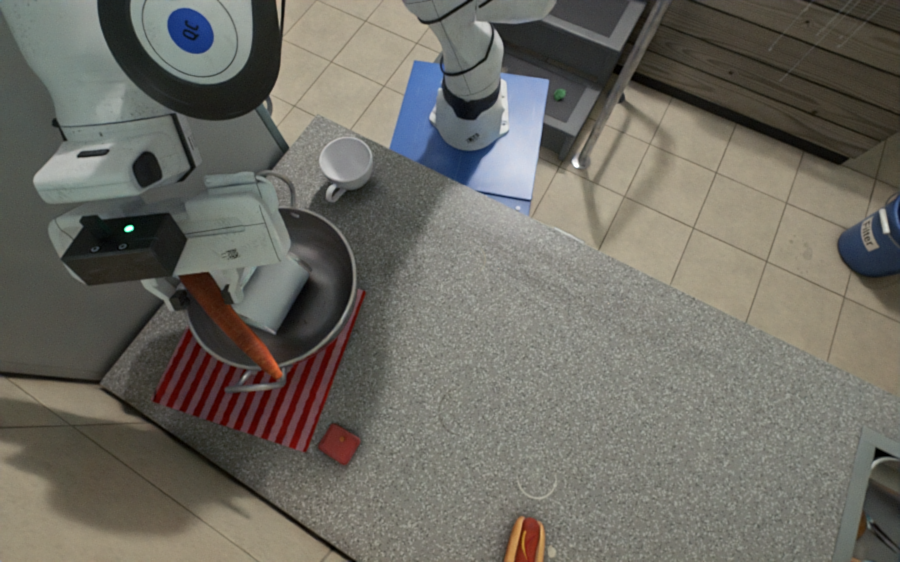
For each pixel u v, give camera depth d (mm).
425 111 957
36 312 487
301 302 641
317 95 1872
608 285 652
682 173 1729
